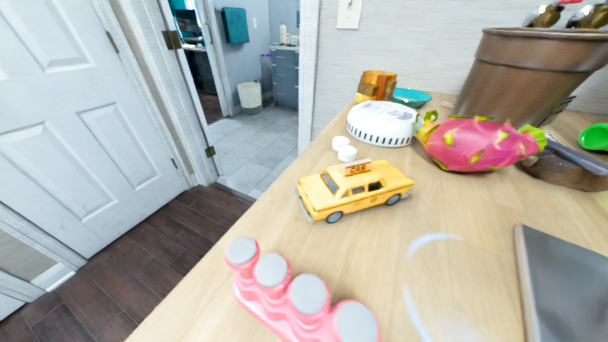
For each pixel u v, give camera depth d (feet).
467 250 0.597
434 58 1.740
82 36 2.904
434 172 0.898
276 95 10.102
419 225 0.668
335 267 0.553
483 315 0.467
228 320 0.455
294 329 0.329
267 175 5.991
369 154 1.012
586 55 0.775
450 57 1.688
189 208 4.939
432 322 0.455
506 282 0.526
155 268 3.761
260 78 10.555
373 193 0.638
